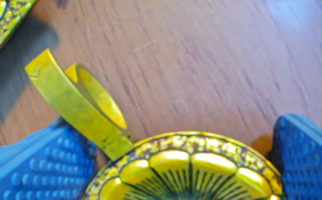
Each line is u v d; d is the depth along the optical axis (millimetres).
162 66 113
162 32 112
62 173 80
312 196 63
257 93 107
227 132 111
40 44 123
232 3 106
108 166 98
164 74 114
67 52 121
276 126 96
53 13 121
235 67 108
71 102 76
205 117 112
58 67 70
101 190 98
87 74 99
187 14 110
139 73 115
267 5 102
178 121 114
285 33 102
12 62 127
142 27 114
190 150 91
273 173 87
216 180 100
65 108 76
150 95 115
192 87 112
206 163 88
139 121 117
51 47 122
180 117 114
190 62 111
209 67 110
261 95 107
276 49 104
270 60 105
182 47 111
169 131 115
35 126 126
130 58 116
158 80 114
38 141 71
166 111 115
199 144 91
